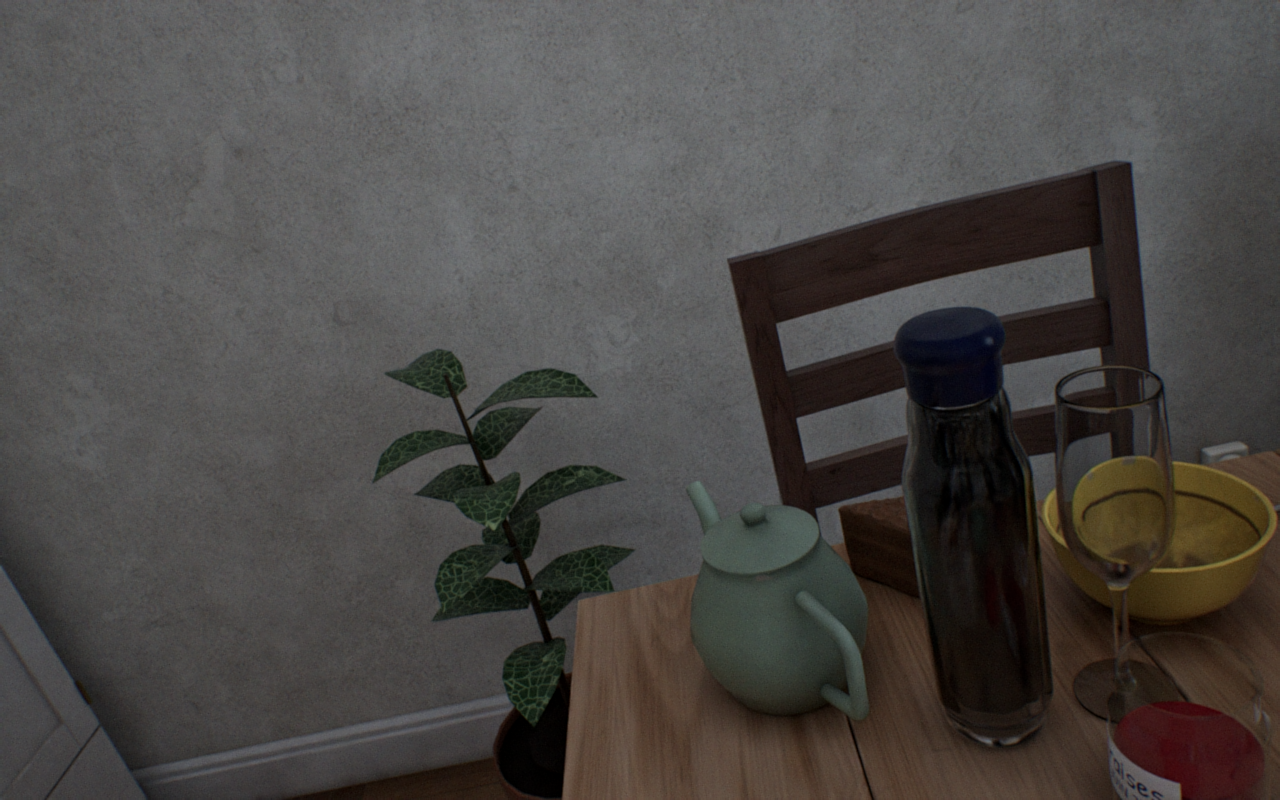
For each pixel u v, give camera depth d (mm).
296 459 1528
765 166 1331
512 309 1421
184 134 1319
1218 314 1416
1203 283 1396
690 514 1565
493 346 1446
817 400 1003
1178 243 1372
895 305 1414
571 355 1451
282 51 1274
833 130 1310
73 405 1492
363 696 1728
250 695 1729
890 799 554
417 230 1373
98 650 1690
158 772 1795
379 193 1351
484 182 1343
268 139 1321
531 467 1531
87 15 1257
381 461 1188
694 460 1524
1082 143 1315
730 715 651
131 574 1622
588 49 1270
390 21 1257
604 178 1340
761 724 636
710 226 1367
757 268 951
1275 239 1369
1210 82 1281
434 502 1559
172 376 1470
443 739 1750
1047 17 1249
